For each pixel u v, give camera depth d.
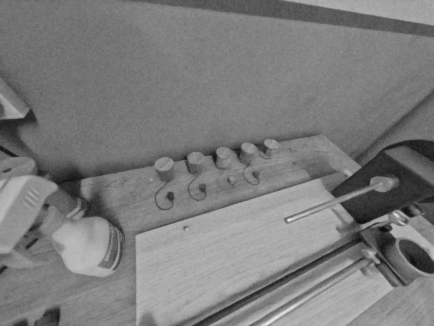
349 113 0.656
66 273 0.271
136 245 0.293
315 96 0.504
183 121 0.399
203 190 0.402
